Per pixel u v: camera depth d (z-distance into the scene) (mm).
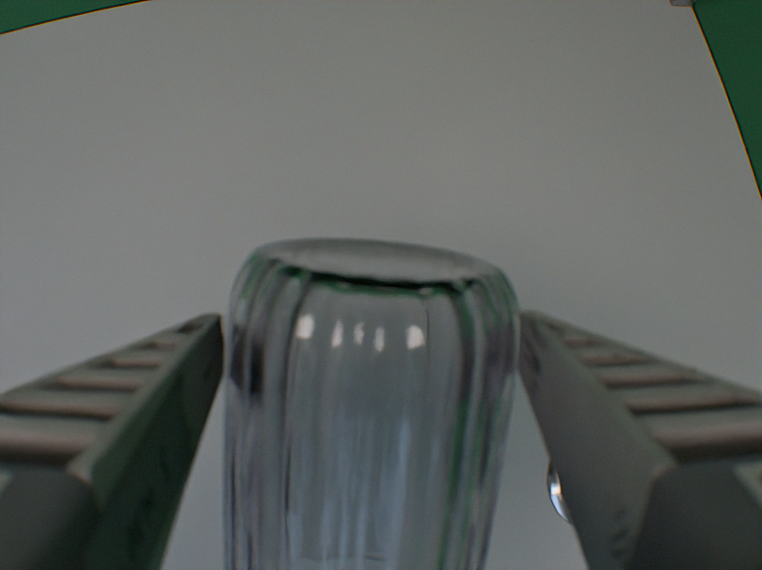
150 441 83
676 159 523
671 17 561
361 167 501
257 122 505
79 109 500
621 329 484
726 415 77
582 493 89
